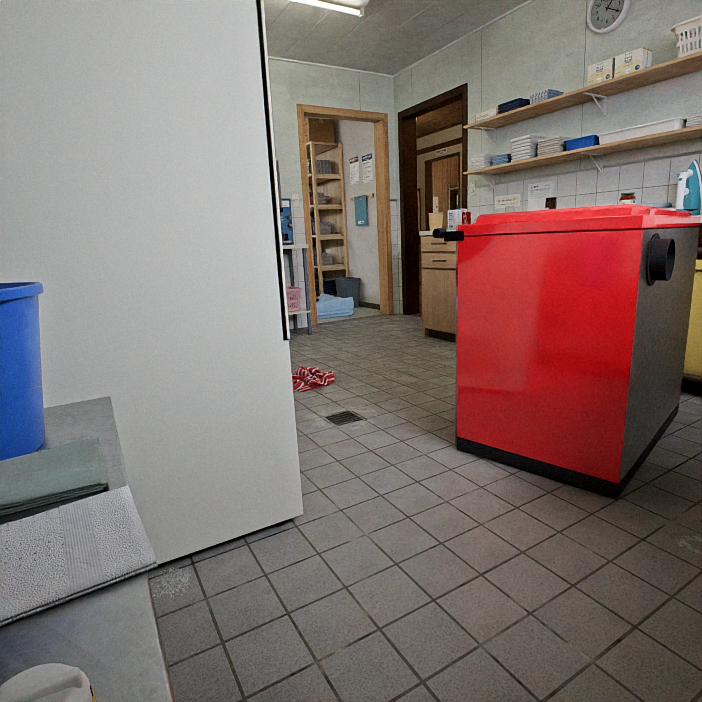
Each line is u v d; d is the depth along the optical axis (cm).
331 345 372.6
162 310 107.2
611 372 134.7
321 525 136.4
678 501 138.4
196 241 108.3
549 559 117.1
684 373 222.7
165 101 99.6
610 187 289.9
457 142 664.9
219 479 121.8
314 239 662.2
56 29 87.7
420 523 135.1
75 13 88.7
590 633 94.3
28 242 91.8
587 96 280.2
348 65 422.5
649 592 104.1
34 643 35.3
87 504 52.5
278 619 102.4
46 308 95.4
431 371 287.5
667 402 180.6
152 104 98.5
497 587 108.8
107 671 32.7
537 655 90.1
